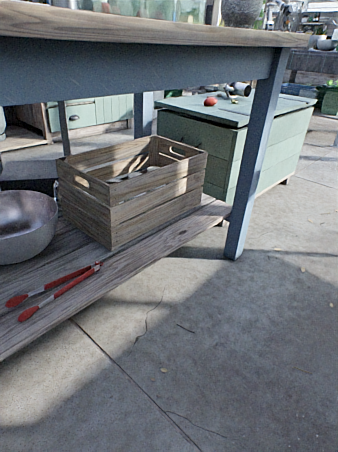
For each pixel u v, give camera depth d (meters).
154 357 0.968
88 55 0.528
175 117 1.568
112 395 0.860
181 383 0.903
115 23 0.479
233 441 0.787
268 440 0.796
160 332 1.049
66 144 1.330
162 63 0.658
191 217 1.265
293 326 1.110
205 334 1.054
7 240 0.837
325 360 1.002
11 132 2.679
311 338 1.071
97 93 0.568
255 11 0.934
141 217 1.083
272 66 1.010
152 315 1.110
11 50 0.442
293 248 1.527
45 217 1.085
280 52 0.981
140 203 1.049
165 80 0.683
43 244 0.937
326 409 0.873
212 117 1.411
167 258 1.395
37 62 0.473
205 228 1.211
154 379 0.904
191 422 0.817
